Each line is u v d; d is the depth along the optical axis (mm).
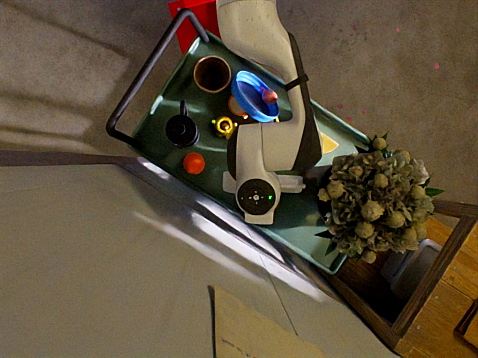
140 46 1860
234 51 622
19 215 387
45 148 1845
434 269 912
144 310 356
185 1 1109
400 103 1965
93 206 564
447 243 924
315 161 628
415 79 1967
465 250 879
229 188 807
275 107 1095
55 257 350
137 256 478
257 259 972
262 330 486
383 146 700
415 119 1974
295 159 620
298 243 1152
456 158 1998
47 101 1838
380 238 672
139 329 320
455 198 2006
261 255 1071
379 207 642
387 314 1353
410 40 1957
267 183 591
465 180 2006
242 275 716
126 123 1869
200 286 515
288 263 1249
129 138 1026
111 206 622
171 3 1852
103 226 507
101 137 1863
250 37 583
